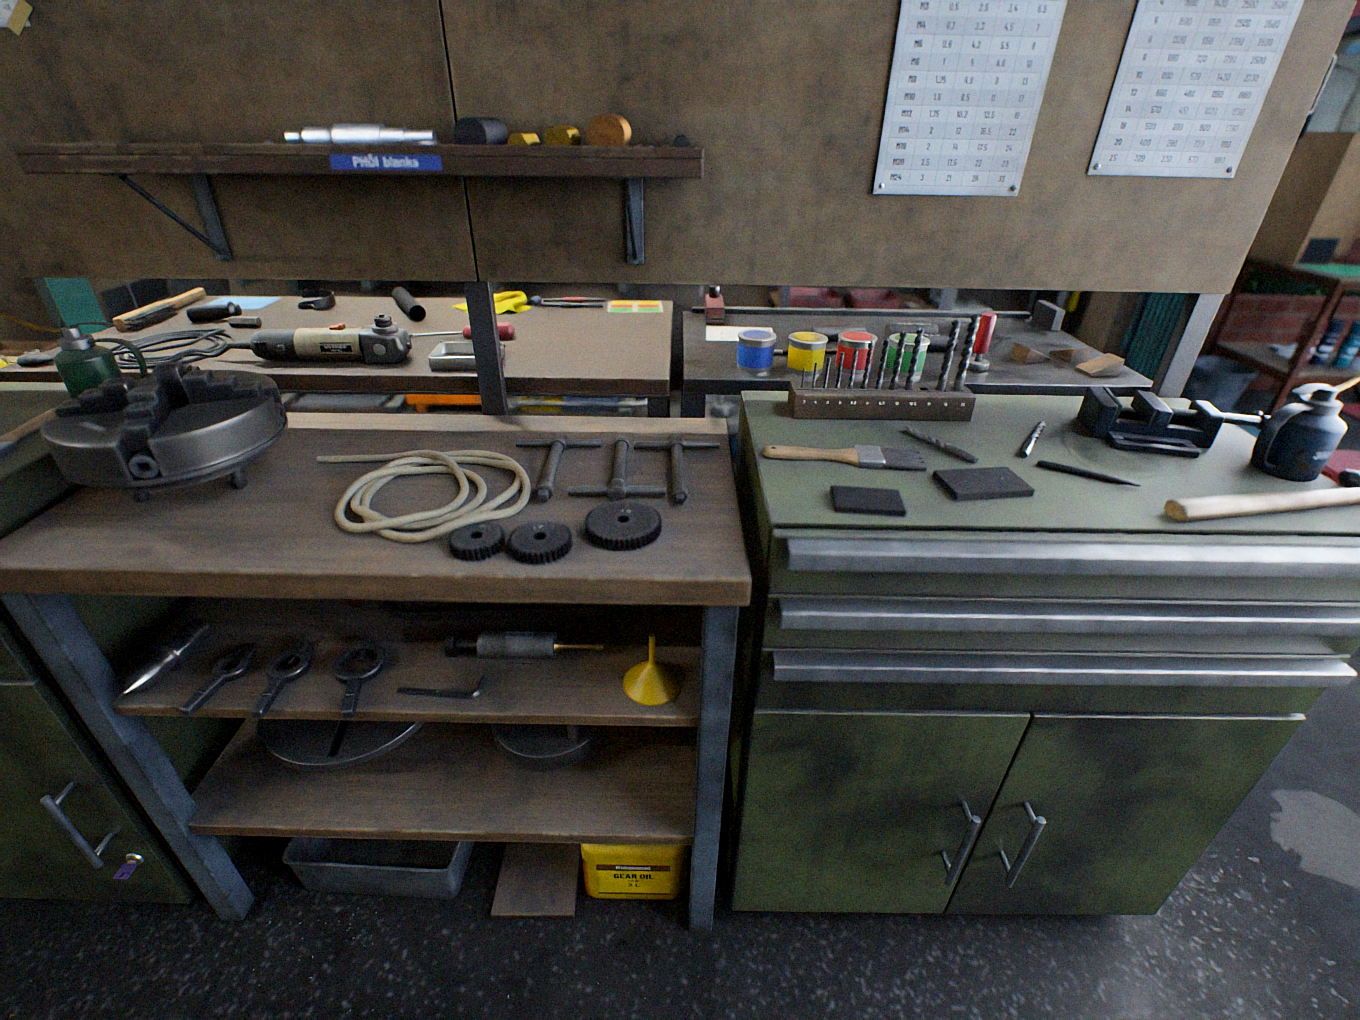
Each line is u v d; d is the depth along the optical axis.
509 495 0.844
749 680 0.878
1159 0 0.791
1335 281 2.636
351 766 1.092
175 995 1.029
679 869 1.120
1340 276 2.654
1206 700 0.828
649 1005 1.029
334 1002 1.025
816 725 0.857
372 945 1.098
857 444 0.890
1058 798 0.934
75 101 0.862
